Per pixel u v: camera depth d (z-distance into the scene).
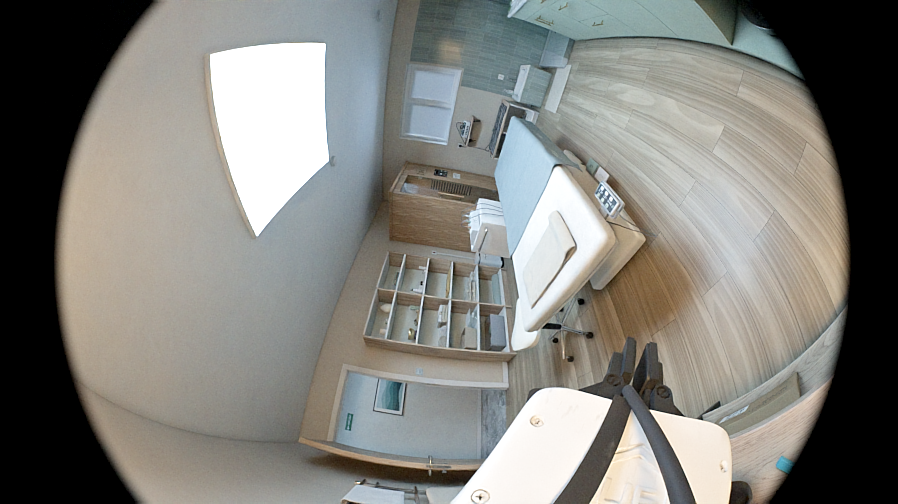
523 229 1.385
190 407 0.468
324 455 1.451
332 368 2.333
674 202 0.807
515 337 1.538
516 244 1.473
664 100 0.735
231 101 0.584
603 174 1.281
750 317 0.322
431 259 3.402
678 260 0.778
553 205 1.034
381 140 3.614
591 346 1.365
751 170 0.299
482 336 3.013
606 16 0.644
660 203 0.911
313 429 1.777
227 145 0.690
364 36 1.610
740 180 0.374
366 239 3.862
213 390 0.695
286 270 1.625
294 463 0.894
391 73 2.778
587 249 0.739
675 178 0.785
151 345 0.321
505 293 3.216
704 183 0.594
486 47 2.425
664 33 0.422
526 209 1.372
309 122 1.395
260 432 1.051
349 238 3.136
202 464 0.241
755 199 0.307
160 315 0.408
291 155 1.318
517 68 2.641
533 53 2.404
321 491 0.623
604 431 0.051
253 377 1.129
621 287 1.194
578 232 0.807
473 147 3.664
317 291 2.294
